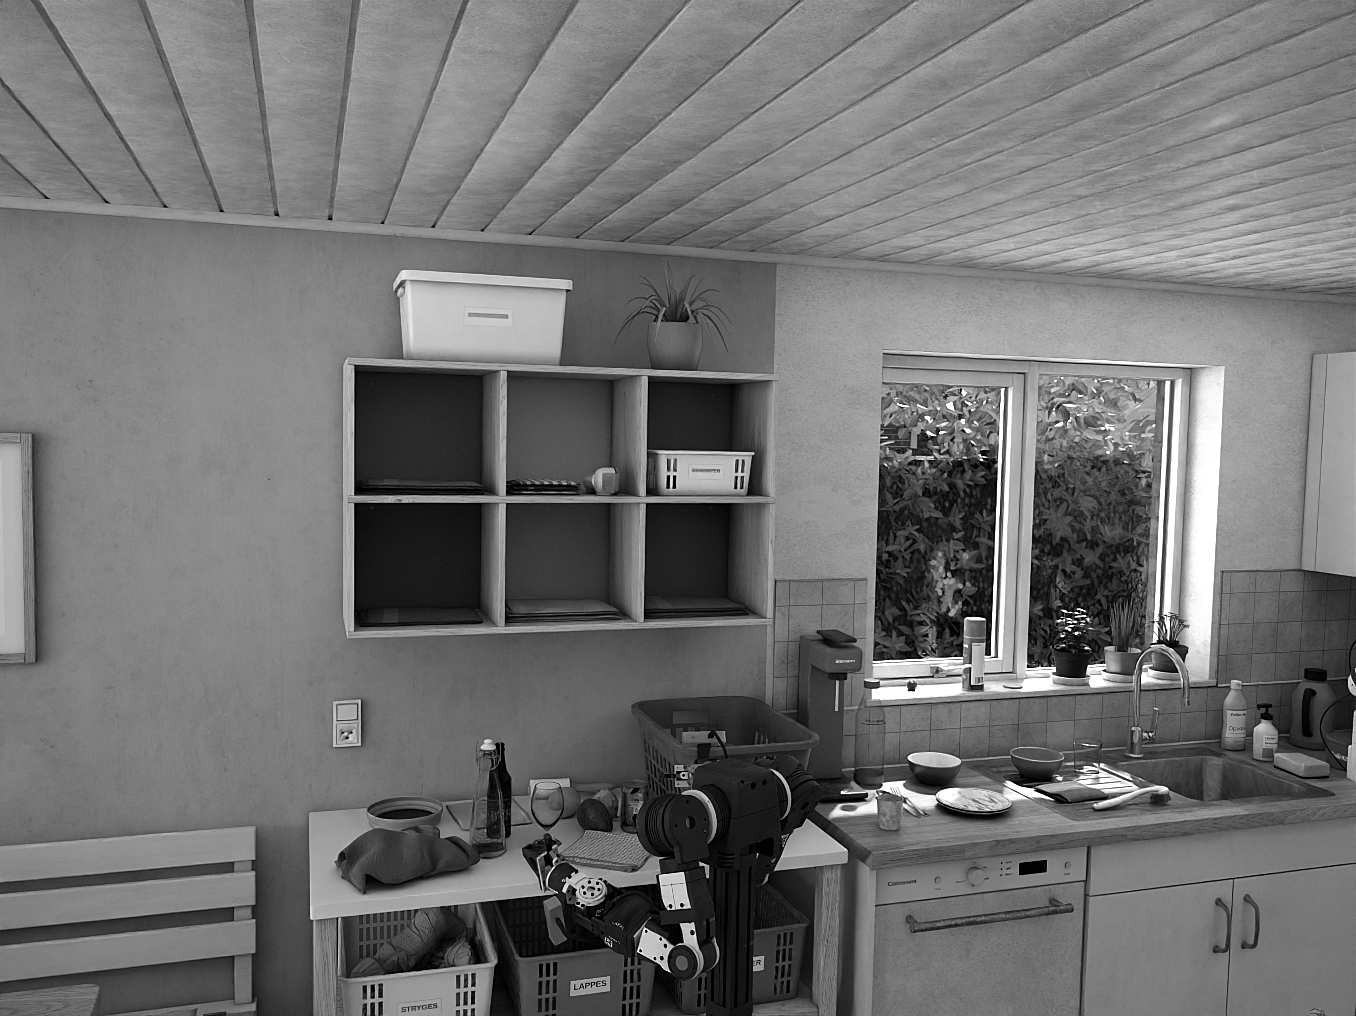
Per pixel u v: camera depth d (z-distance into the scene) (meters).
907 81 1.593
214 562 2.732
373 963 2.636
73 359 2.609
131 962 2.681
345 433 2.635
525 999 2.505
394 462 2.833
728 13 1.351
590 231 2.821
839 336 3.196
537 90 1.670
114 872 2.711
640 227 2.753
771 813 2.083
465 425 2.881
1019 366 3.546
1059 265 3.206
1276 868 3.062
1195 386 3.733
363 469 2.812
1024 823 2.859
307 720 2.824
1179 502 3.770
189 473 2.701
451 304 2.594
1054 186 2.231
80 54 1.549
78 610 2.648
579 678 3.032
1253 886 3.042
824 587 3.225
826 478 3.214
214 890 2.727
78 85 1.691
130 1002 2.742
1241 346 3.630
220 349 2.703
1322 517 3.679
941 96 1.659
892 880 2.705
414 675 2.897
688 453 2.788
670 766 2.745
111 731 2.688
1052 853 2.841
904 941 2.732
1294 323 3.689
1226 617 3.675
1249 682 3.723
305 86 1.674
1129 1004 2.941
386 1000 2.407
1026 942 2.841
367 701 2.865
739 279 3.092
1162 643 3.683
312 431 2.780
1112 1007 2.925
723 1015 2.093
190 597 2.721
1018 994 2.844
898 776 3.237
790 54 1.491
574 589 2.998
